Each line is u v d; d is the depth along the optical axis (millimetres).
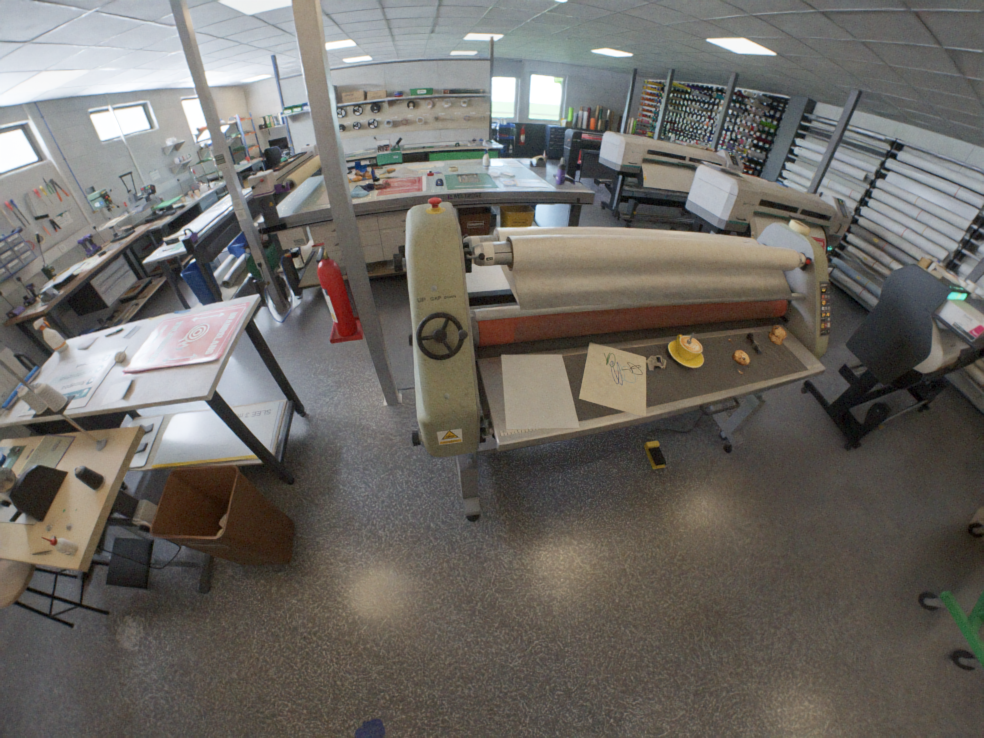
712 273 1061
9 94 1008
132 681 779
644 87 6384
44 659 688
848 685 744
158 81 2627
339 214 1152
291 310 2809
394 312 2757
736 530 1417
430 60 3879
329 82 821
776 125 3924
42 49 803
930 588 906
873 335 1263
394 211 2446
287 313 2785
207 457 1494
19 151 1399
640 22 2264
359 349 2428
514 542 1471
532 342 1138
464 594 1294
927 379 1080
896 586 984
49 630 788
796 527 1369
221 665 941
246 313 1292
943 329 931
